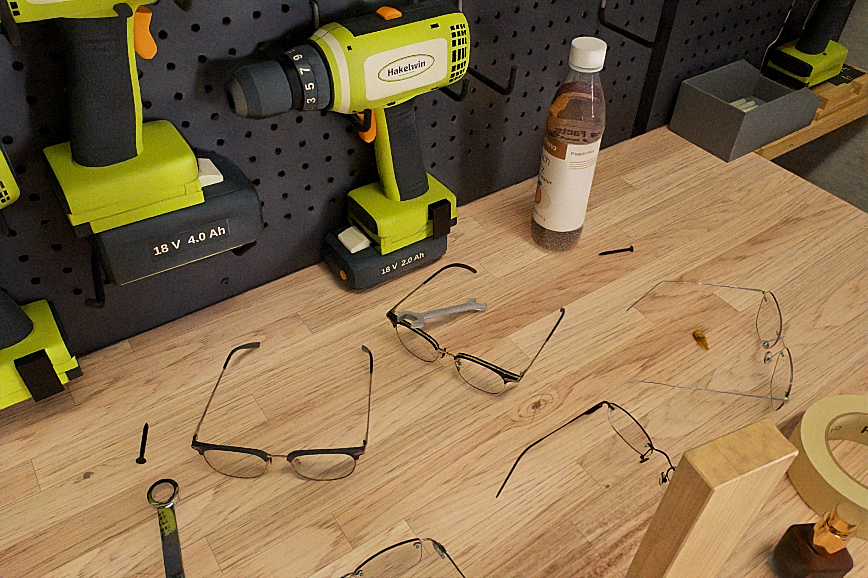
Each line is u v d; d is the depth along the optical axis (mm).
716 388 638
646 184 882
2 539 514
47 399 609
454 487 556
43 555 506
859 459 585
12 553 506
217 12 535
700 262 771
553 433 597
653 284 742
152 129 529
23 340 534
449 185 805
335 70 553
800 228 822
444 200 696
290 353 656
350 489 552
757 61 1043
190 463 565
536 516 539
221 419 598
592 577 504
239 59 568
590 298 723
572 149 682
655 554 320
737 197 866
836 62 1033
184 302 680
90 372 633
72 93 459
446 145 764
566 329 689
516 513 540
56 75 495
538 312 706
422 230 708
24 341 533
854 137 1209
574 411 614
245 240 576
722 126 908
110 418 596
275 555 510
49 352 531
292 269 738
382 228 673
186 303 683
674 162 922
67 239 572
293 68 547
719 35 945
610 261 768
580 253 777
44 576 494
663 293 732
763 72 1072
